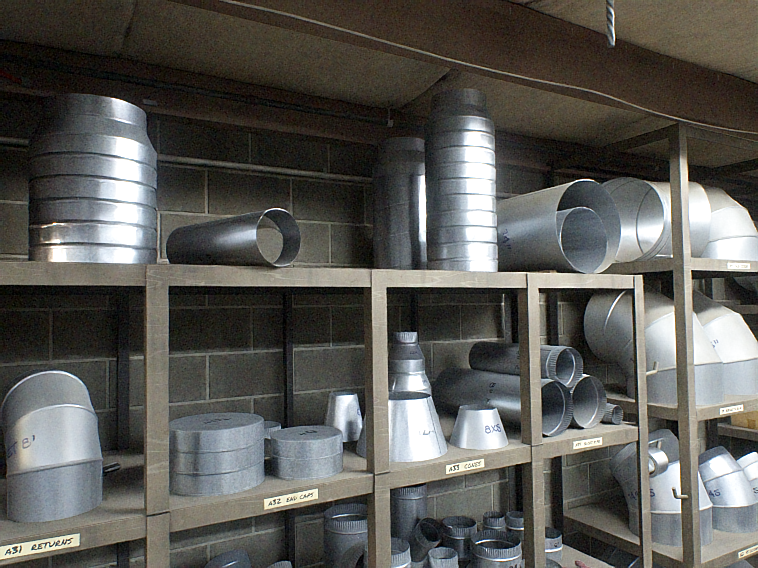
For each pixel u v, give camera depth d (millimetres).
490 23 1932
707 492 2780
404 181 2262
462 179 1956
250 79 2229
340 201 2512
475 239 1953
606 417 2267
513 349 2338
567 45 2113
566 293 3179
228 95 2098
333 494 1579
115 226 1413
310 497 1545
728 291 3959
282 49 1994
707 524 2582
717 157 3474
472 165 1961
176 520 1375
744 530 2694
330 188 2490
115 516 1333
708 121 2544
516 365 2290
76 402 1435
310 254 2433
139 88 2115
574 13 1902
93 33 1856
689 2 1823
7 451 1355
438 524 2241
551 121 2742
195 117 2138
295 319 2388
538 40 2041
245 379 2274
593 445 2094
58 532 1254
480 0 1878
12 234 1907
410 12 1773
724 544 2571
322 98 2482
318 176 2435
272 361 2332
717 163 3632
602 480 3264
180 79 2189
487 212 1978
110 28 1838
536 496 1941
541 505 1951
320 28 1640
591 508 3055
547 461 3061
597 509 3039
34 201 1411
